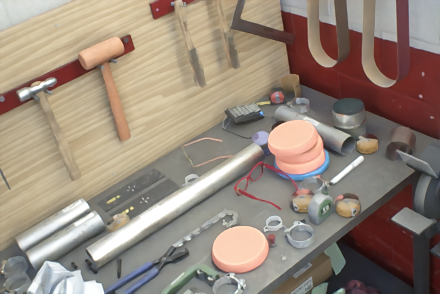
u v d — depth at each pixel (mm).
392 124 1833
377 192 1591
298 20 2014
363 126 1794
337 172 1695
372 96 1897
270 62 2092
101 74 1697
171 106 1893
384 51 1755
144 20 1720
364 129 1804
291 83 2099
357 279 2254
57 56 1596
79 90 1672
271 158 1815
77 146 1734
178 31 1806
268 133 1931
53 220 1680
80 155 1751
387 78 1694
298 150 1640
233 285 1422
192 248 1557
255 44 2018
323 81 2067
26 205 1701
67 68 1613
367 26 1630
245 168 1753
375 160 1705
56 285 1471
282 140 1682
